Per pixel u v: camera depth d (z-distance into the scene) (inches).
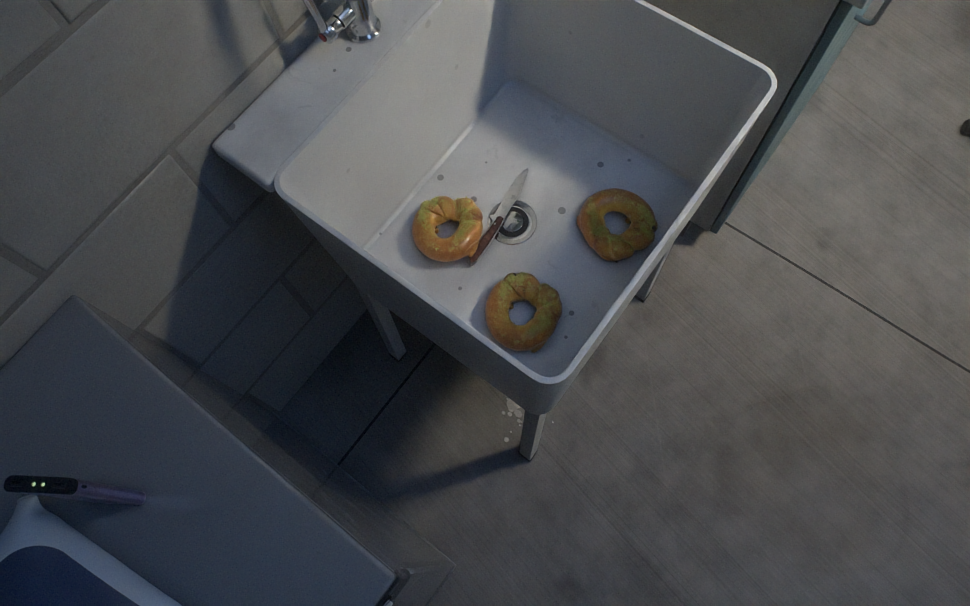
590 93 48.73
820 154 73.85
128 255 37.79
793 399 64.87
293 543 30.66
